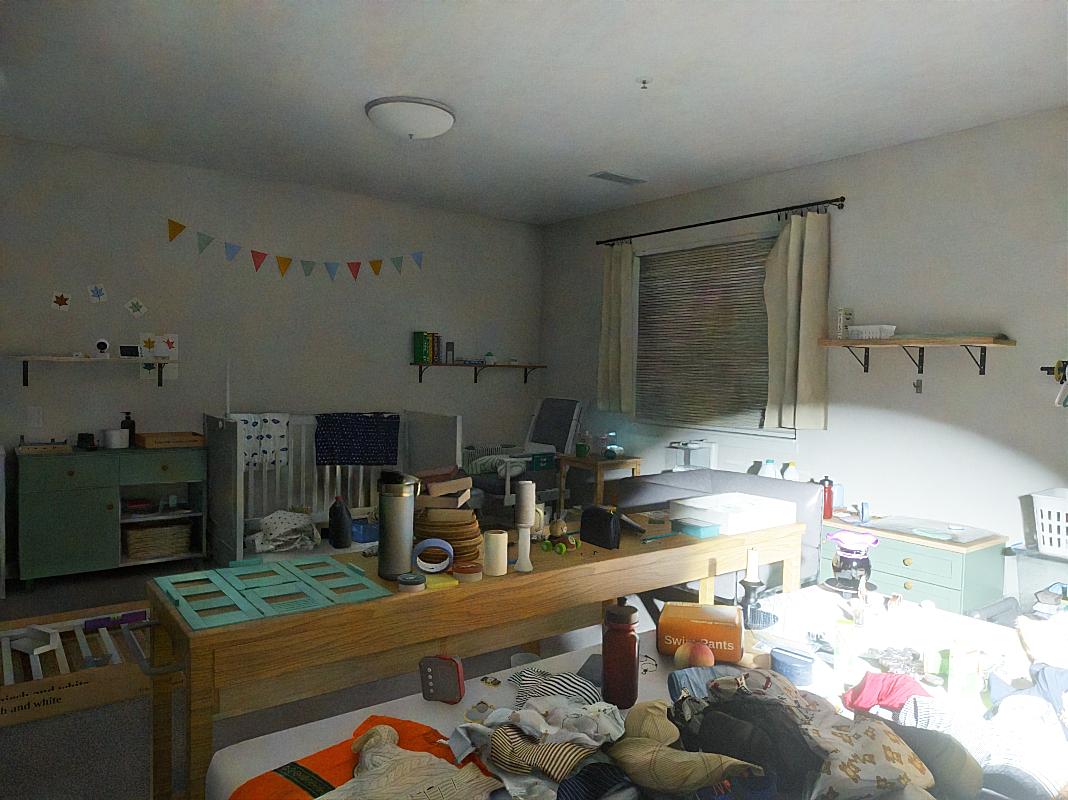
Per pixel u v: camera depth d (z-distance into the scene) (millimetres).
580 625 1975
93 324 4349
